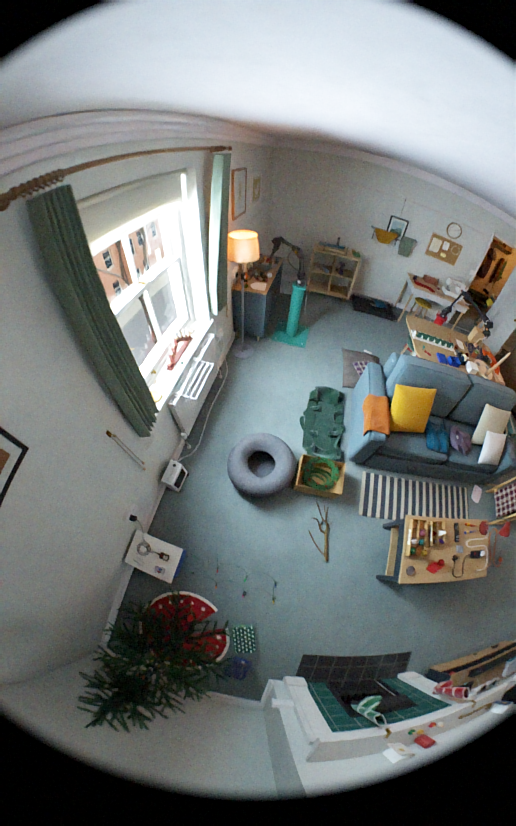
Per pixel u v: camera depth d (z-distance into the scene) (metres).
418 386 1.873
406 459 1.938
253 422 2.494
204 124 0.928
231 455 2.037
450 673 0.616
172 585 1.521
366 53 0.111
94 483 1.107
